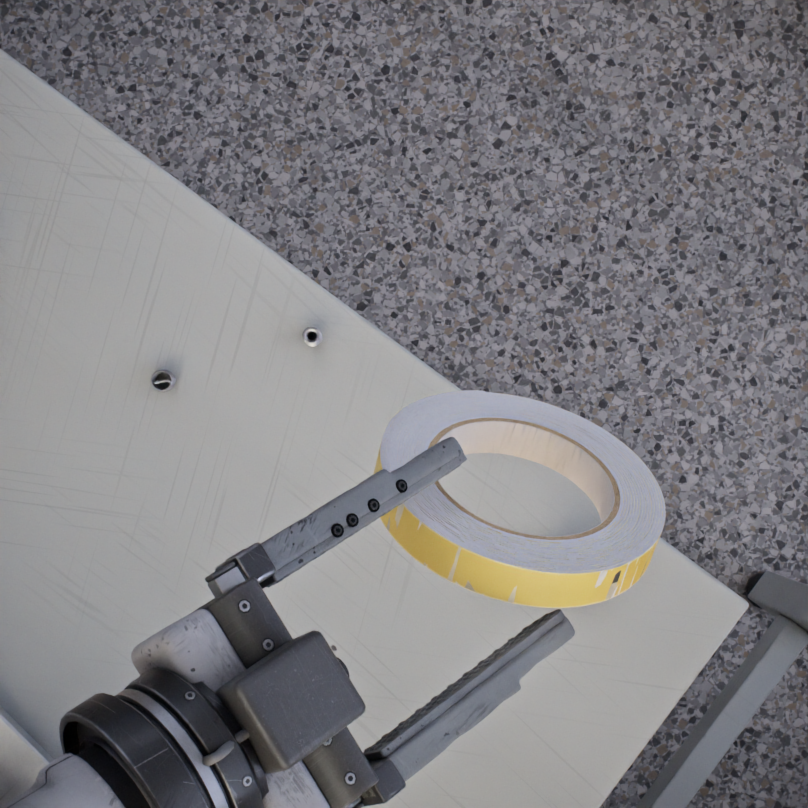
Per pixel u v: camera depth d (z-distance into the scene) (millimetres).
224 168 1650
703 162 1650
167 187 895
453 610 885
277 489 888
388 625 884
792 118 1651
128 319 892
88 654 884
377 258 1646
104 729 418
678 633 884
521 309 1644
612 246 1646
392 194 1649
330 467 888
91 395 890
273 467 888
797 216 1647
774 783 1624
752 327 1643
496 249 1646
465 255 1646
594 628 884
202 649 445
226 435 889
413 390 890
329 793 450
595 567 523
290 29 1656
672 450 1638
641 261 1646
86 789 413
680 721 1626
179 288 892
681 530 1634
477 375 1641
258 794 432
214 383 890
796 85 1653
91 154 895
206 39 1655
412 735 483
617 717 882
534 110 1652
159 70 1654
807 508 1635
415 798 881
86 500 887
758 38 1655
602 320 1643
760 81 1653
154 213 894
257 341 891
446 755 882
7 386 890
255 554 474
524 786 881
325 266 1646
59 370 890
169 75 1654
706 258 1646
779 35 1655
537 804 880
